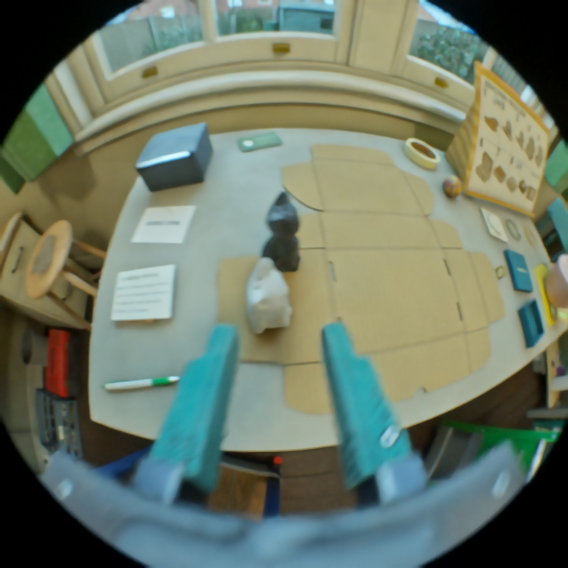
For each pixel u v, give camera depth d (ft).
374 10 0.581
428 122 1.433
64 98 0.673
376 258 0.944
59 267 1.341
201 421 0.168
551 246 2.714
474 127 0.811
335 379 0.243
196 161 0.983
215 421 0.189
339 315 0.845
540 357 2.505
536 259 1.019
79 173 1.577
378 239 0.985
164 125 1.468
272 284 0.524
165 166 0.965
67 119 0.877
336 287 0.889
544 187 1.607
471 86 1.028
